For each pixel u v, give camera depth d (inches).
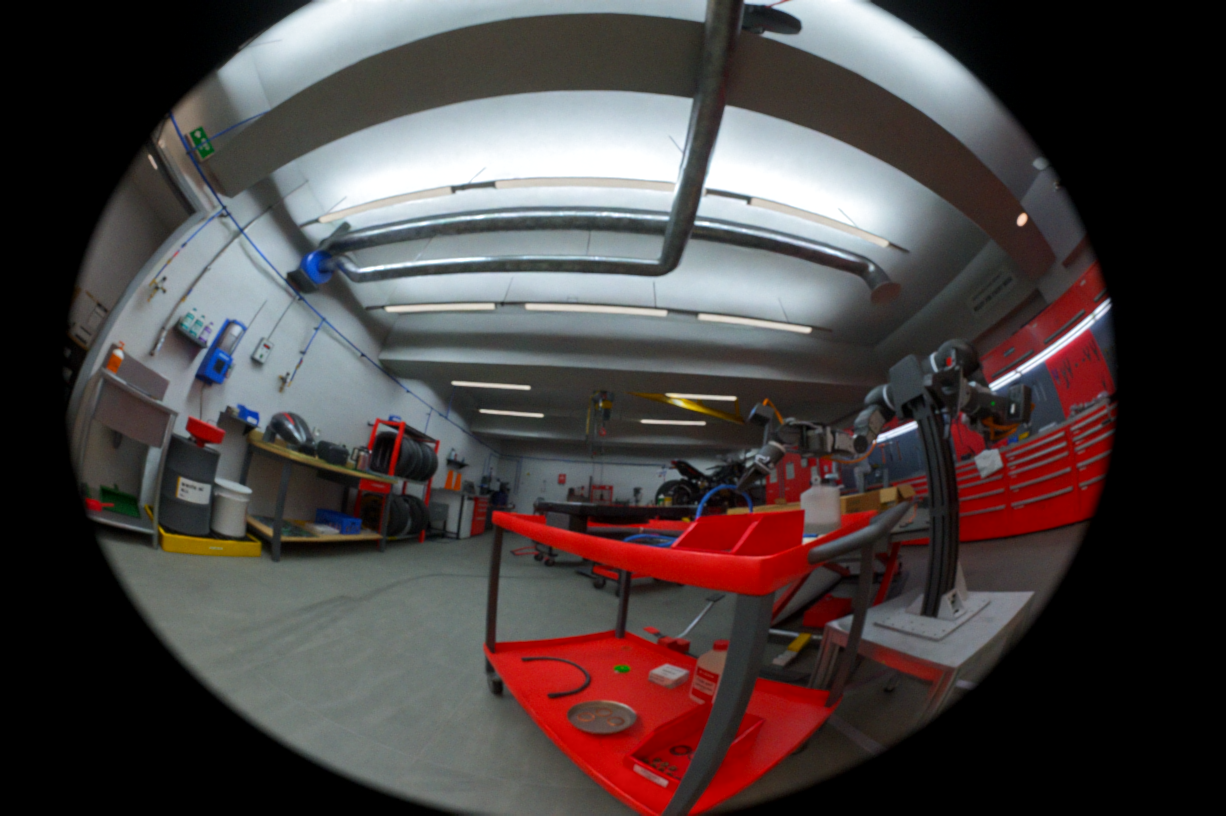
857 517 18.18
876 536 6.94
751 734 5.69
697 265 97.54
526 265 62.16
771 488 207.50
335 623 26.15
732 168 59.12
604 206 71.06
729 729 3.77
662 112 46.33
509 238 91.09
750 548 10.51
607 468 318.24
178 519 17.60
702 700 13.40
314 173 52.42
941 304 76.46
